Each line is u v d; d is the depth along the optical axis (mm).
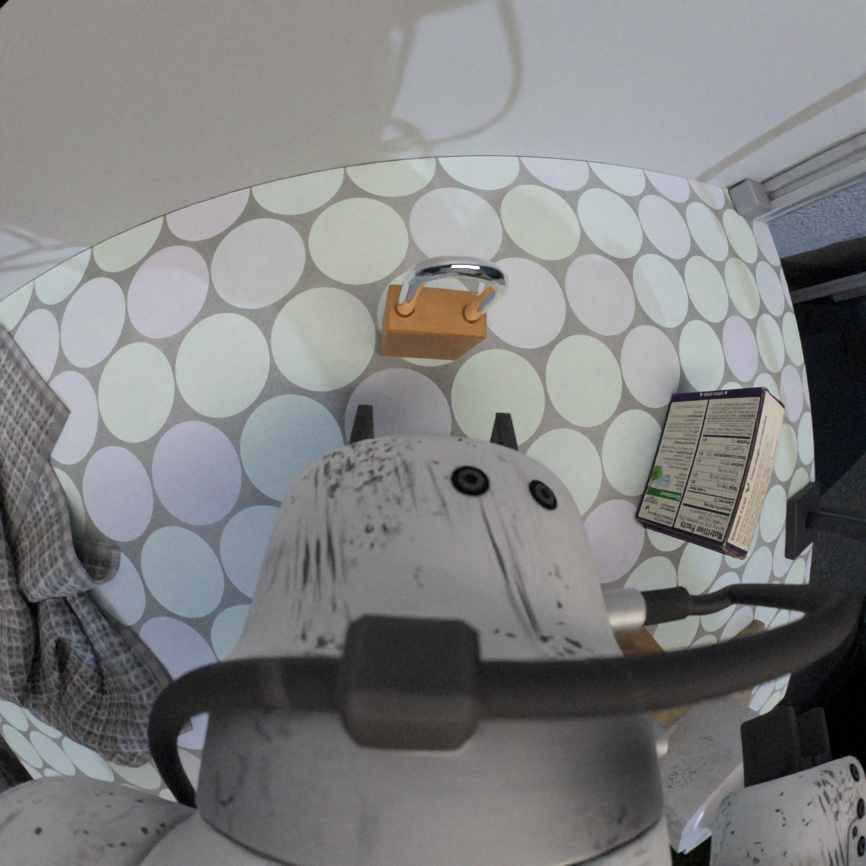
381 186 180
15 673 95
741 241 238
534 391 199
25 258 114
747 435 152
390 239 182
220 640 168
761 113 125
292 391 175
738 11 56
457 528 62
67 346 145
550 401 201
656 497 202
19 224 91
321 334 177
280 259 171
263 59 85
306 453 177
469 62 112
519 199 196
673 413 211
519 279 196
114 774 145
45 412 140
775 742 62
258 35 73
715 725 194
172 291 159
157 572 161
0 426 129
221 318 166
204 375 165
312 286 175
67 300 143
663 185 219
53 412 142
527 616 52
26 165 66
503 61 113
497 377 195
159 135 100
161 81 73
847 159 127
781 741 61
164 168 121
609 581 213
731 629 246
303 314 175
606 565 212
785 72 82
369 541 60
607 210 208
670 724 219
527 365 198
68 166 84
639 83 123
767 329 244
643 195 215
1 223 81
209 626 167
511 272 195
